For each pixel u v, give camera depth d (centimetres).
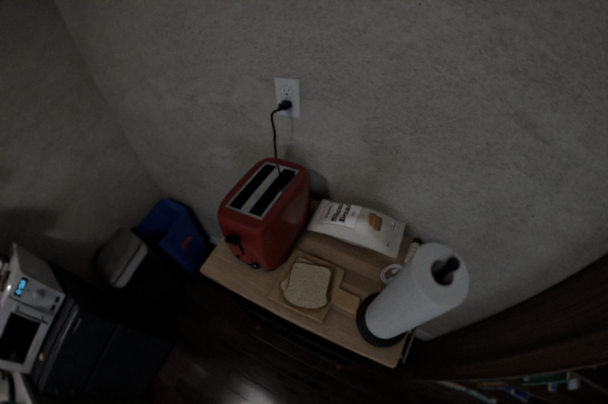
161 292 136.6
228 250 66.8
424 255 29.8
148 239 125.9
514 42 11.4
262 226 46.4
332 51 31.2
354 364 85.0
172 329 145.5
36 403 42.7
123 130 89.8
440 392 112.8
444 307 26.2
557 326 33.1
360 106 40.3
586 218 21.2
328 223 60.7
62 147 63.2
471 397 101.5
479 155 33.2
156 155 99.5
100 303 91.7
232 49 37.6
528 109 18.5
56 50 32.3
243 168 80.2
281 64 38.2
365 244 58.0
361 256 63.0
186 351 138.1
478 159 34.0
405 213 60.5
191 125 69.4
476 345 73.1
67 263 90.5
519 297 54.3
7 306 39.0
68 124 60.0
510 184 32.6
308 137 55.2
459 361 80.5
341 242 65.4
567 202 23.6
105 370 83.9
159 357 126.6
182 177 108.2
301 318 56.4
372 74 32.3
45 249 74.4
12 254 47.5
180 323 147.3
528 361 40.1
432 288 27.4
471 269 61.2
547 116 16.5
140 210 130.3
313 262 59.9
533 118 19.0
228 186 96.1
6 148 36.7
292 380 127.2
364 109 40.5
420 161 44.0
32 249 66.7
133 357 102.8
